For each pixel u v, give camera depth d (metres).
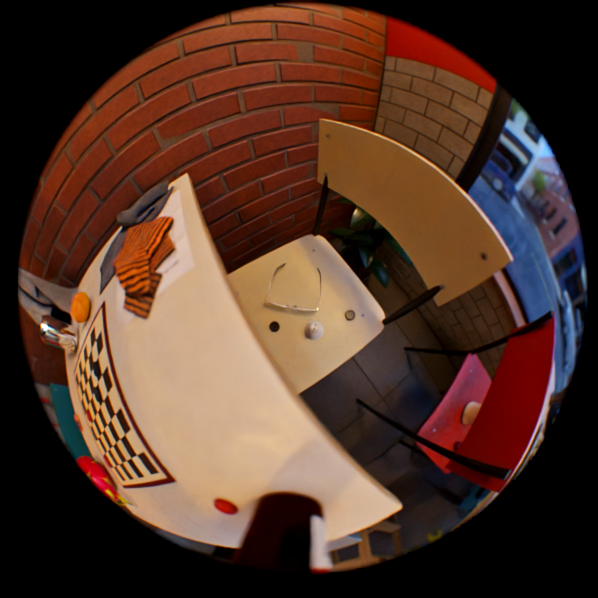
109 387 0.089
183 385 0.110
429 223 0.198
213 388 0.111
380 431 0.608
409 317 0.852
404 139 0.371
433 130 0.251
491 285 0.352
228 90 0.159
